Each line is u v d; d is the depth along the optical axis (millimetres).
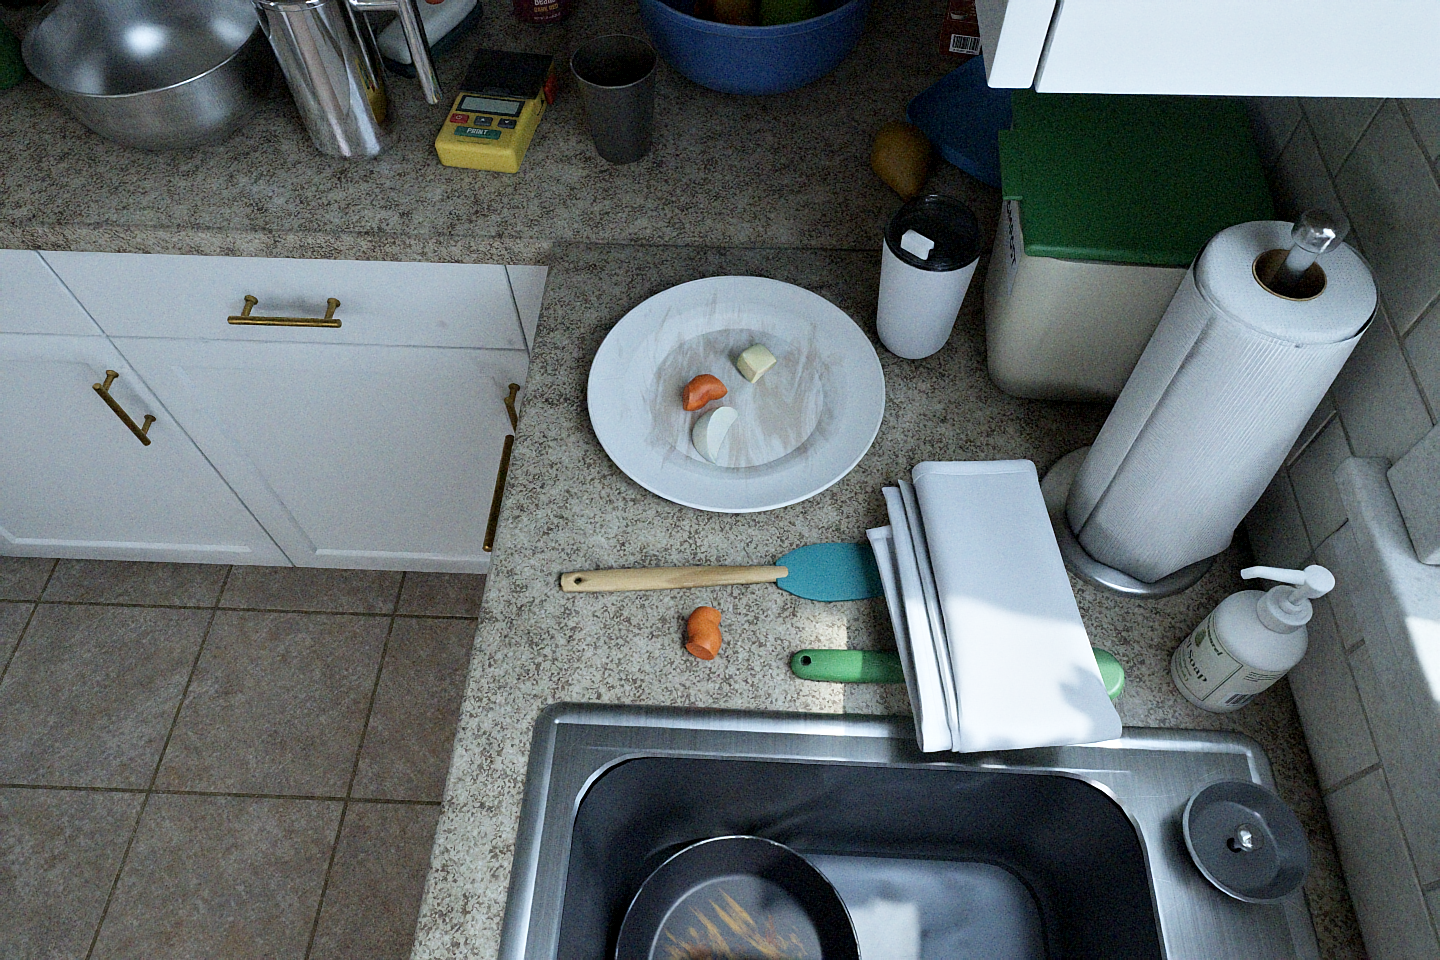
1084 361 844
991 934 840
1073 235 730
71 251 1082
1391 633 591
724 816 832
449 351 1194
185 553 1691
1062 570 722
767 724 734
